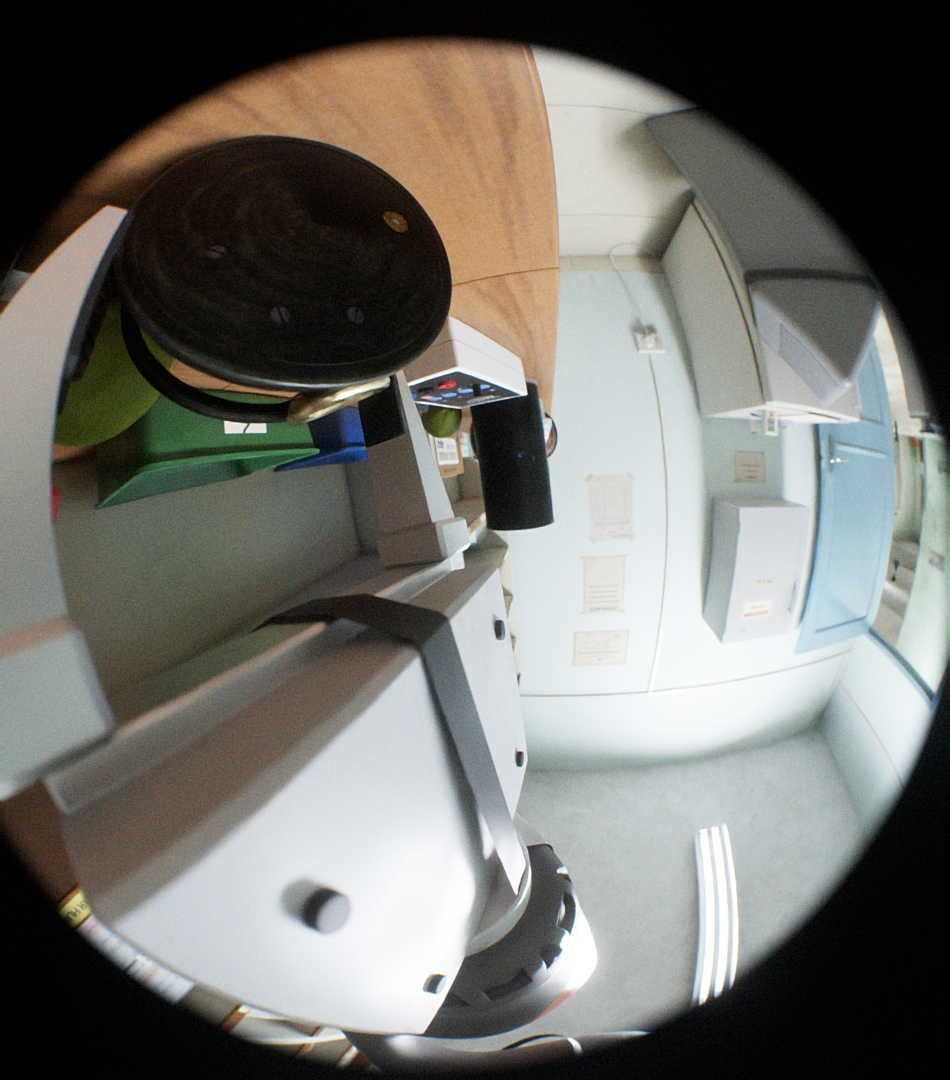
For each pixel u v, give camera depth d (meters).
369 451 0.102
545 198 0.065
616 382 1.158
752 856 0.597
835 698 0.915
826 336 0.168
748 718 1.306
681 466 1.164
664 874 0.845
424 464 0.101
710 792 1.209
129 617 0.247
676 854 0.931
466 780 0.055
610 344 1.107
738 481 1.067
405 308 0.062
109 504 0.201
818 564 0.850
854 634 0.760
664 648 1.420
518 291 0.149
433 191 0.063
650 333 0.999
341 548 0.654
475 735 0.056
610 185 0.458
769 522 0.858
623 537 1.353
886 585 1.296
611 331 1.083
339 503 0.653
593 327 1.105
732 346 0.629
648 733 1.582
